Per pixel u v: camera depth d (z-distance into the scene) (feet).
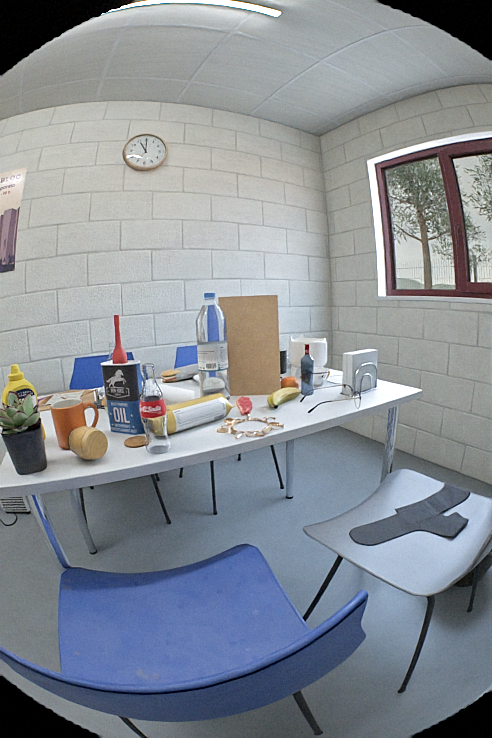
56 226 4.830
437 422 6.002
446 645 1.895
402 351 6.642
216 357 2.928
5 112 2.912
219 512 5.088
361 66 3.682
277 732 1.211
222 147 6.145
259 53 3.578
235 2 1.669
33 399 2.000
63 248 5.011
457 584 2.744
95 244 5.325
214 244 6.556
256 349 3.230
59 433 1.936
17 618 2.058
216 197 6.359
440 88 3.590
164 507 4.702
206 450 2.034
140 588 1.772
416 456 6.563
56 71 2.488
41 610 2.399
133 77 3.837
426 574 1.705
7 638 1.587
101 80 3.570
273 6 1.876
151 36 2.505
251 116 6.291
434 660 1.745
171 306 6.347
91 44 2.068
